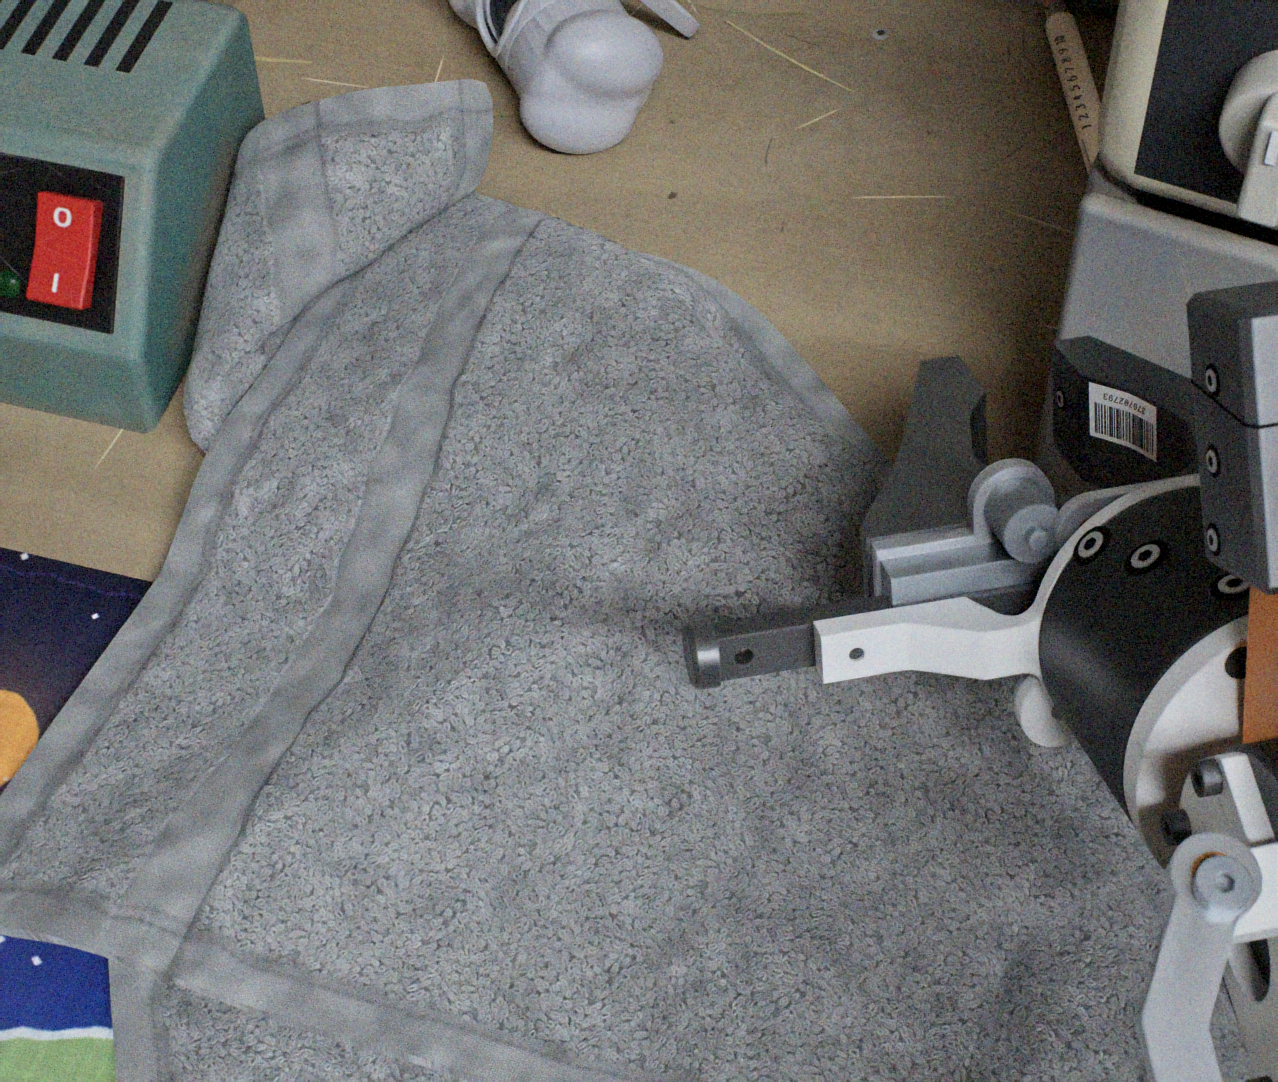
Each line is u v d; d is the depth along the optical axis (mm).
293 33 756
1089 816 571
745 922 530
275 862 548
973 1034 517
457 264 646
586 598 566
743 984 522
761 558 571
